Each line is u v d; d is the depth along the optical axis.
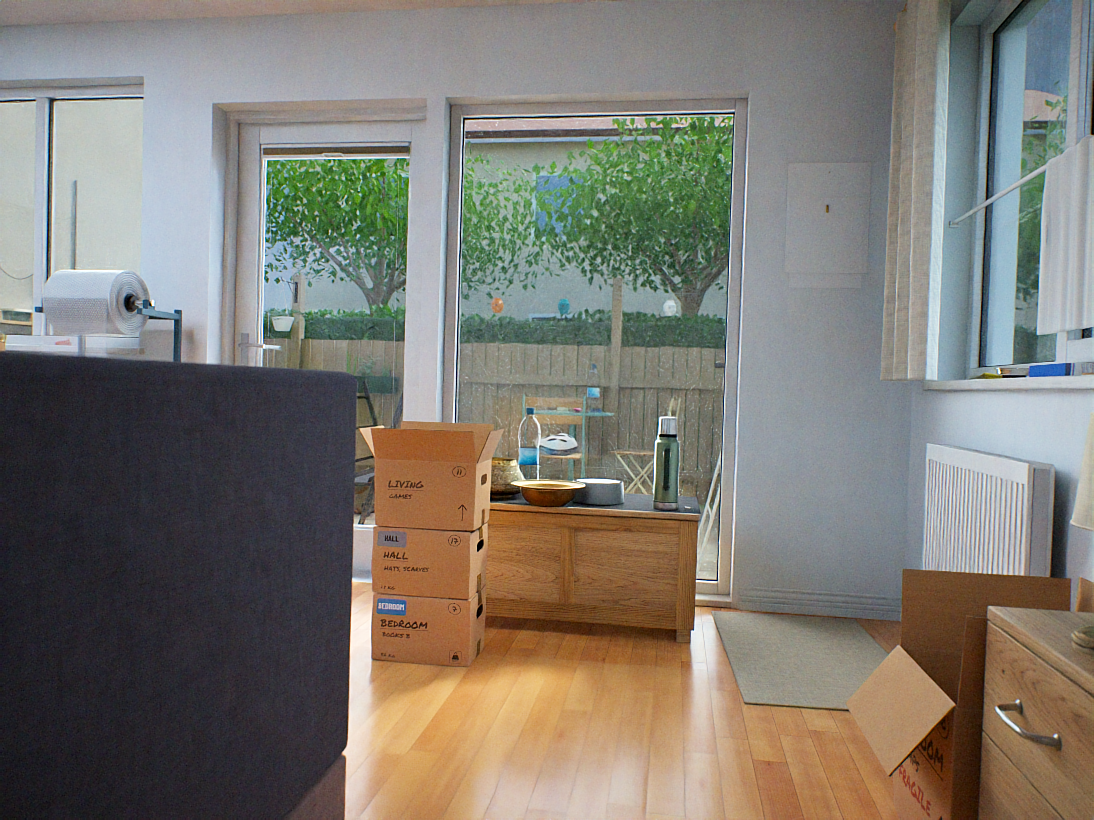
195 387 0.846
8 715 0.619
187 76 3.732
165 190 3.759
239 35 3.689
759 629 3.088
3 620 0.611
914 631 1.774
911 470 3.248
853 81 3.289
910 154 2.845
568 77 3.465
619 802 1.771
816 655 2.800
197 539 0.859
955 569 2.423
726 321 3.504
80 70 3.814
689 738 2.111
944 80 2.767
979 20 2.898
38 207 3.967
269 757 1.033
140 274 3.786
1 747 0.614
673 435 2.952
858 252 3.297
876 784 1.891
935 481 2.642
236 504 0.934
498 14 3.506
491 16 3.511
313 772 1.165
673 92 3.411
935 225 2.773
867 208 3.290
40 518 0.644
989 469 2.201
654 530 2.907
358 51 3.605
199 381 0.853
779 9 3.327
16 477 0.619
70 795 0.687
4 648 0.613
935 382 2.859
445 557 2.586
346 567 1.259
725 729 2.174
